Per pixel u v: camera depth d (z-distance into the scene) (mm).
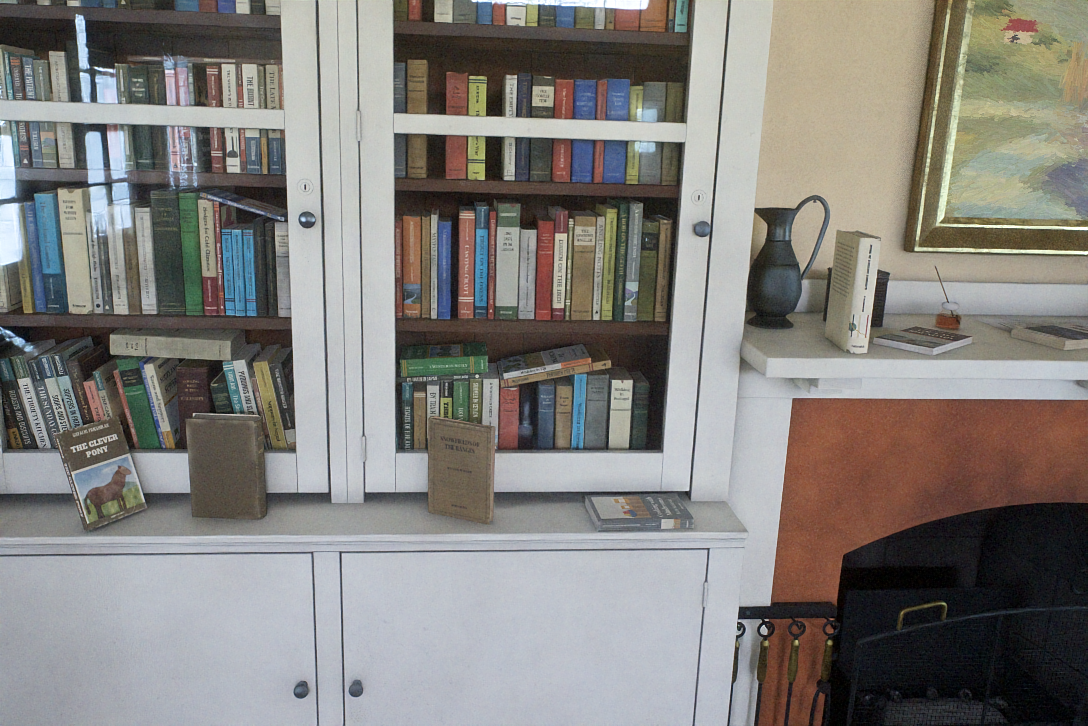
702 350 1707
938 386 1792
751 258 1956
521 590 1665
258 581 1615
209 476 1614
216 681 1658
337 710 1693
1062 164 1947
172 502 1695
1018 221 1968
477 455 1620
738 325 1698
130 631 1618
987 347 1696
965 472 1861
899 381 1783
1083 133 1934
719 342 1703
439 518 1665
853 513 1862
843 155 1917
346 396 1667
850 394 1780
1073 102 1916
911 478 1854
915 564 2685
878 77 1882
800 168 1916
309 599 1633
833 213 1946
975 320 1952
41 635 1605
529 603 1673
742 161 1621
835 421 1807
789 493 1839
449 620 1667
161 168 1584
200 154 1598
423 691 1700
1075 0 1863
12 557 1565
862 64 1873
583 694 1731
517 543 1640
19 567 1570
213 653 1643
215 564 1600
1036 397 1817
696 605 1704
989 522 2662
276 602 1629
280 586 1621
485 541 1624
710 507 1754
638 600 1691
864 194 1942
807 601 1905
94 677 1635
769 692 1953
